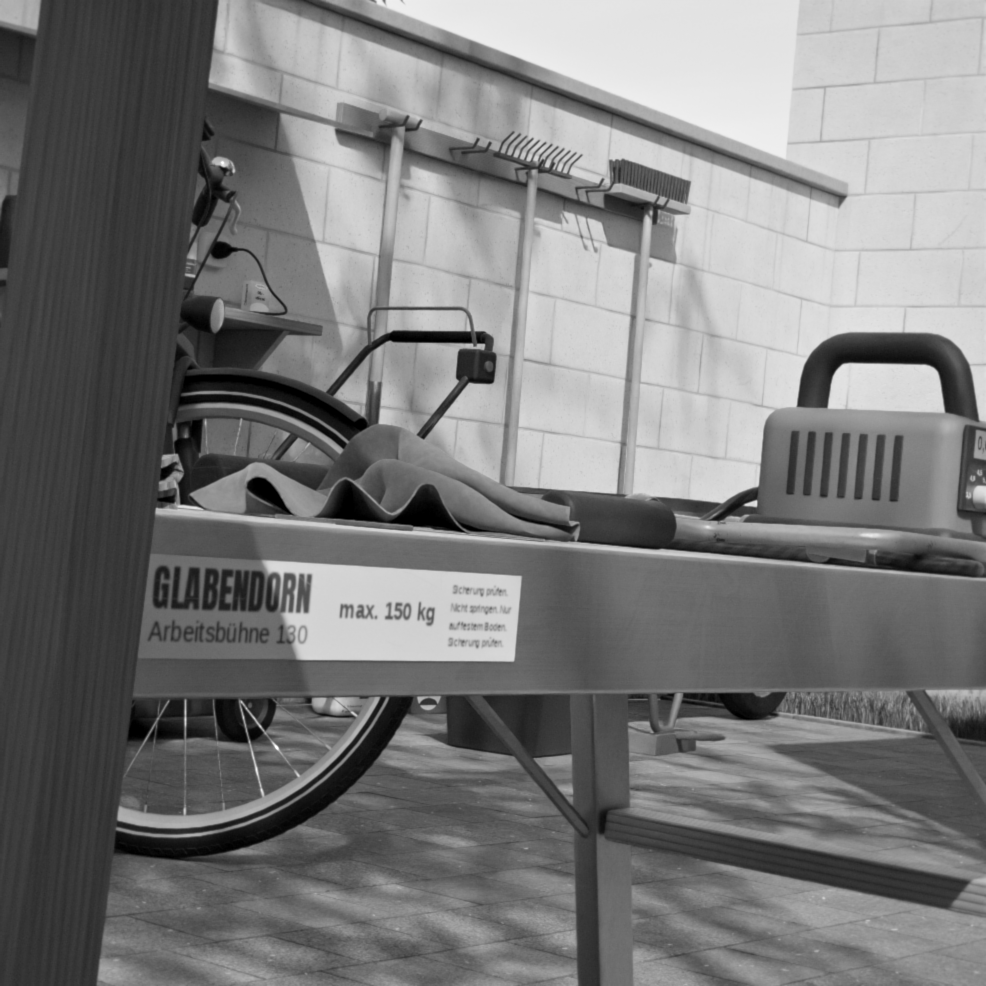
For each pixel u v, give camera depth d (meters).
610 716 1.564
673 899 2.915
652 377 6.491
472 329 4.957
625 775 1.587
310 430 3.025
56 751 0.425
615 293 6.310
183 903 2.571
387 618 0.752
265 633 0.704
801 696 6.542
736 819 3.843
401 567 0.757
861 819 4.004
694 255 6.635
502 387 5.908
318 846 3.102
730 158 6.766
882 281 7.200
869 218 7.250
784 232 7.055
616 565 0.863
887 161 7.220
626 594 0.870
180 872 2.782
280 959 2.299
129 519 0.433
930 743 5.872
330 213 5.317
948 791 4.651
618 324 6.332
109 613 0.432
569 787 4.102
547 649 0.829
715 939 2.642
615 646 0.866
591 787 1.561
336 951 2.367
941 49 7.118
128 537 0.434
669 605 0.896
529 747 4.555
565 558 0.835
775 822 3.847
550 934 2.579
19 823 0.426
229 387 3.060
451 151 5.633
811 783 4.563
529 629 0.819
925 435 1.318
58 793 0.426
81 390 0.423
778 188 7.009
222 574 0.686
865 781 4.704
